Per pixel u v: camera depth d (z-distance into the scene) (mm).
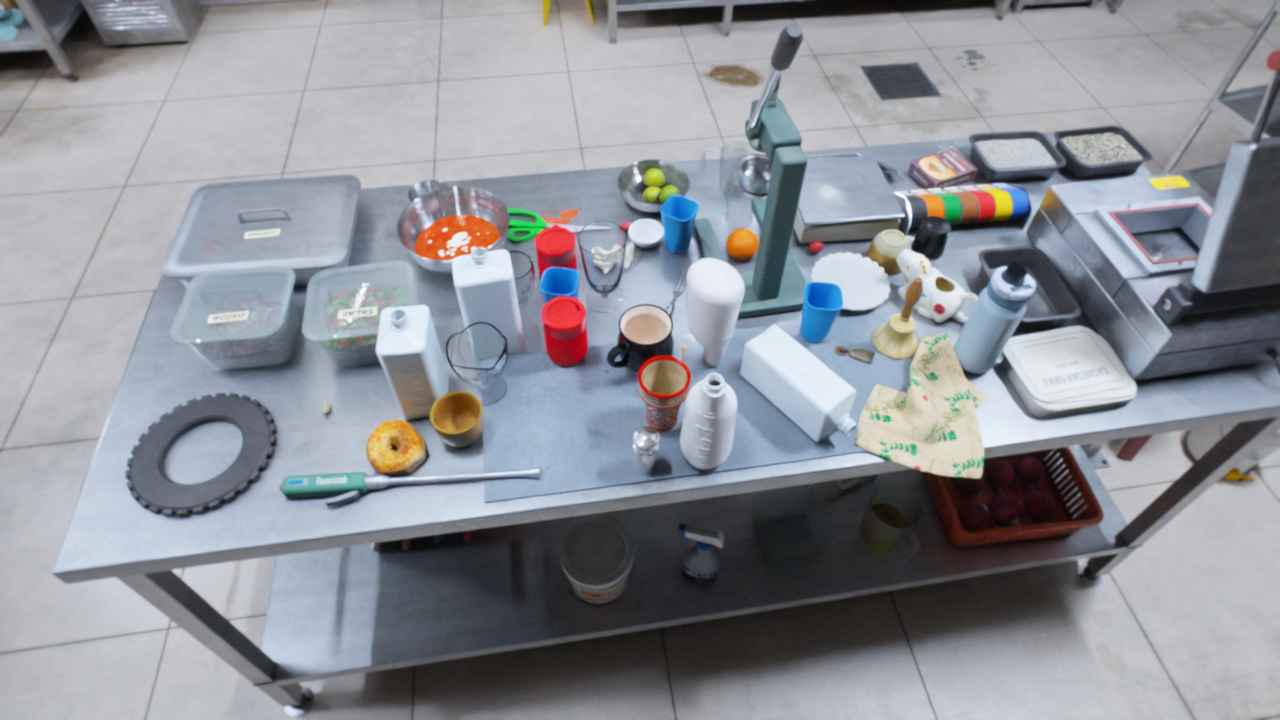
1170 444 2256
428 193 1474
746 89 3486
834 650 1847
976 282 1461
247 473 1143
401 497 1138
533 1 4012
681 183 1603
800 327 1353
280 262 1366
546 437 1209
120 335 2458
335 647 1620
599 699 1764
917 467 1189
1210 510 2114
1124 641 1872
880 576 1748
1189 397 1288
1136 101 3491
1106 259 1320
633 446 1134
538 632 1650
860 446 1207
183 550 1076
